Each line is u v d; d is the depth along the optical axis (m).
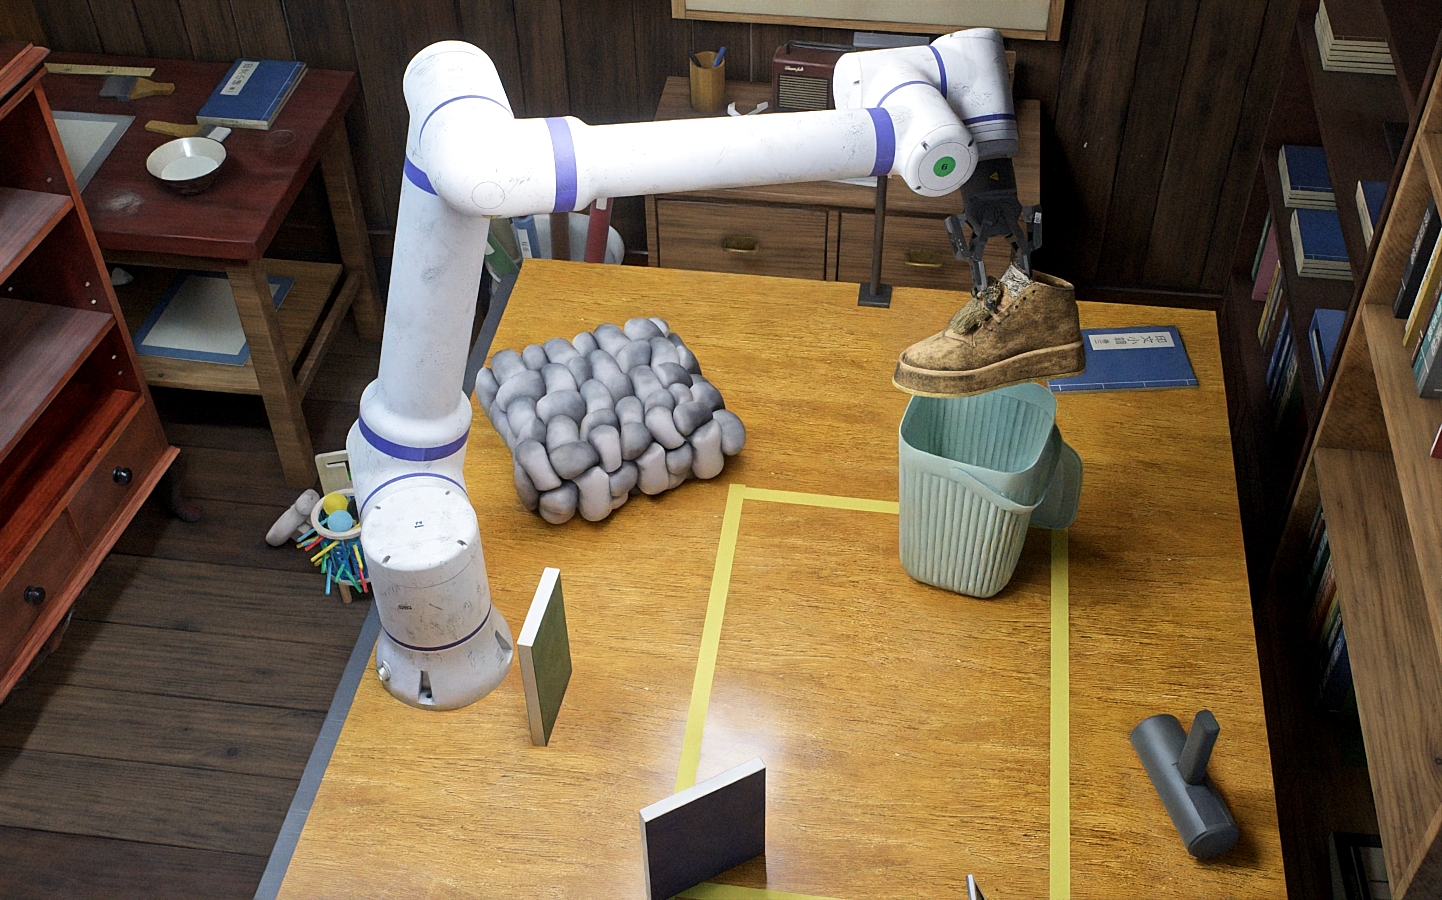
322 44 3.759
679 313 2.960
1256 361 3.372
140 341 3.835
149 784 3.230
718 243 3.437
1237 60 3.466
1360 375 2.605
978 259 2.157
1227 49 3.452
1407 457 2.256
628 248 4.034
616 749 2.255
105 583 3.623
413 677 2.281
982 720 2.285
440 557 2.138
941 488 2.289
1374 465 2.687
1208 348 2.873
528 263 3.075
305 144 3.535
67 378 3.200
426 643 2.234
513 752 2.253
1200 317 2.936
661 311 2.965
